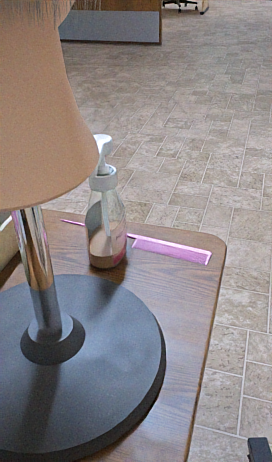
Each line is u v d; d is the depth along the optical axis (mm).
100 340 387
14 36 207
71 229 569
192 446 886
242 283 1283
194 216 1583
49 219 589
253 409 950
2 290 476
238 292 1252
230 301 1223
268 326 1144
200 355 398
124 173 1871
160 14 3682
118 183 1800
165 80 2976
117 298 438
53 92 236
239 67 3200
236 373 1027
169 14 5165
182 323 430
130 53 3630
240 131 2218
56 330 369
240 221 1550
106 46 3863
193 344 408
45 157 237
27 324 403
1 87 214
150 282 481
